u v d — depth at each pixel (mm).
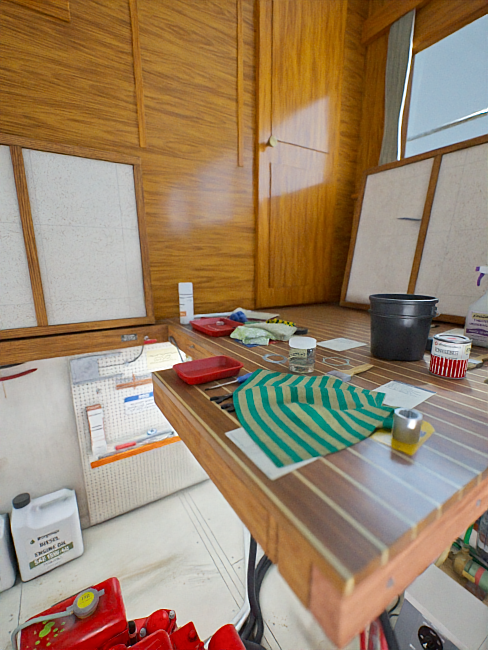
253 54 1617
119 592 829
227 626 968
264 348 1076
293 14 1650
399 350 924
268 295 1924
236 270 1807
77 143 1286
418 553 371
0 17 1097
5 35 1113
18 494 1416
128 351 1543
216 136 1594
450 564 1245
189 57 1454
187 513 1710
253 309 1925
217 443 513
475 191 1408
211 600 1269
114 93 1322
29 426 1388
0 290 1154
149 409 1660
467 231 1430
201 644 768
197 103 1513
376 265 1824
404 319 894
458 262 1457
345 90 1987
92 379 1462
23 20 1130
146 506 1759
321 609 325
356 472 441
